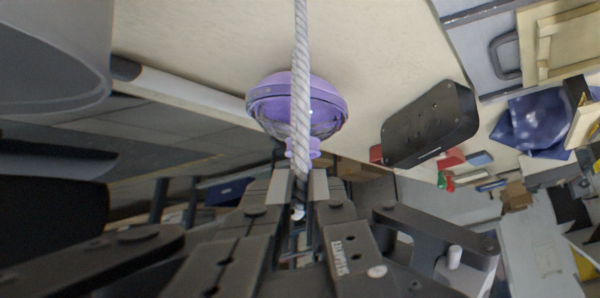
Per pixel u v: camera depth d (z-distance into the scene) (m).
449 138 0.283
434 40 0.235
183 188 2.231
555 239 2.115
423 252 0.094
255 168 2.021
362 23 0.200
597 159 0.295
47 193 0.807
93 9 0.111
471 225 2.233
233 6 0.167
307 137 0.111
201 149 1.751
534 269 2.068
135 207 2.360
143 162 1.736
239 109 0.237
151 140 1.551
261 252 0.061
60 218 0.815
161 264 0.064
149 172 1.866
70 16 0.102
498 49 0.250
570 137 0.233
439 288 0.070
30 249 0.774
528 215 2.198
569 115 0.375
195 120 1.471
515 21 0.221
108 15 0.118
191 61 0.197
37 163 0.881
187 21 0.170
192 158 1.820
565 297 1.983
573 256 1.695
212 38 0.184
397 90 0.292
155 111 1.346
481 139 0.522
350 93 0.276
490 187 1.344
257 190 0.100
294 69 0.194
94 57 0.105
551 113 0.376
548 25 0.209
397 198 2.289
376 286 0.057
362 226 0.079
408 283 0.069
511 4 0.194
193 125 1.507
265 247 0.063
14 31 0.127
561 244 2.098
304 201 0.117
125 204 2.258
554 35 0.237
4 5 0.089
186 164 1.882
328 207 0.092
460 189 2.340
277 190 0.096
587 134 0.236
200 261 0.056
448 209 2.300
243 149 1.875
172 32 0.175
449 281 0.082
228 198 2.015
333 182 0.119
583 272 1.652
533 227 2.164
